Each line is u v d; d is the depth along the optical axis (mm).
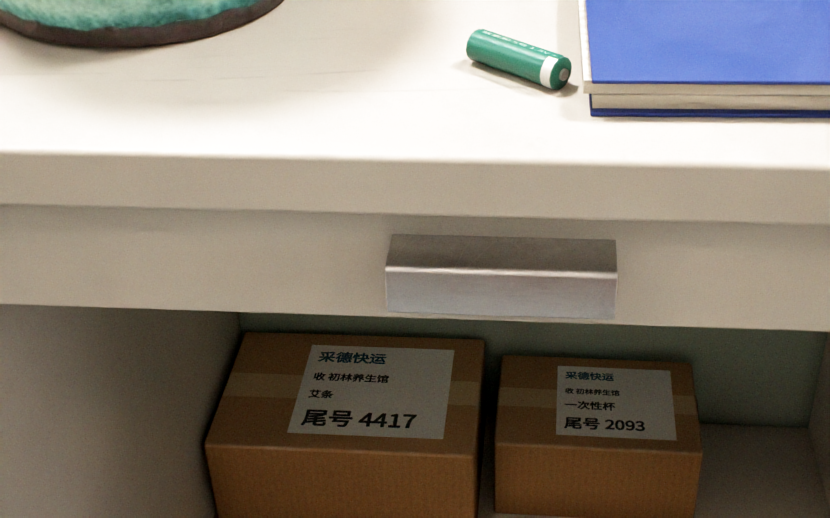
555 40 535
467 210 459
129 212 509
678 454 1105
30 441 755
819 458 1218
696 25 503
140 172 464
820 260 488
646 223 486
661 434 1125
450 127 467
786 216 447
